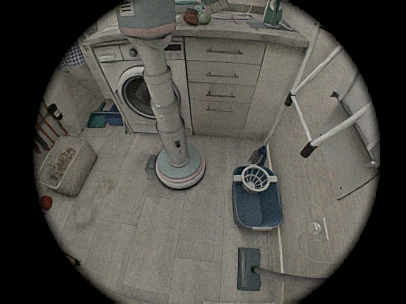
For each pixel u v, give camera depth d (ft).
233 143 4.692
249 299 2.532
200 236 3.223
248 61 2.764
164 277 2.757
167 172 3.545
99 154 4.425
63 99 4.101
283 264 2.568
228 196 3.739
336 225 1.523
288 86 3.066
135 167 4.182
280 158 3.319
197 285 2.692
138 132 4.932
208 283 2.714
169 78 1.977
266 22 2.534
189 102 3.771
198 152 3.877
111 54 2.798
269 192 3.246
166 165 3.652
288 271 2.346
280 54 2.563
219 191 3.810
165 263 2.906
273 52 2.554
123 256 2.939
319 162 1.991
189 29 2.301
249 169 3.343
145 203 3.617
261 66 2.802
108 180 3.943
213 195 3.751
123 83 3.214
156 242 3.133
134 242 3.113
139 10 1.159
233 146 4.625
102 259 2.867
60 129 4.156
